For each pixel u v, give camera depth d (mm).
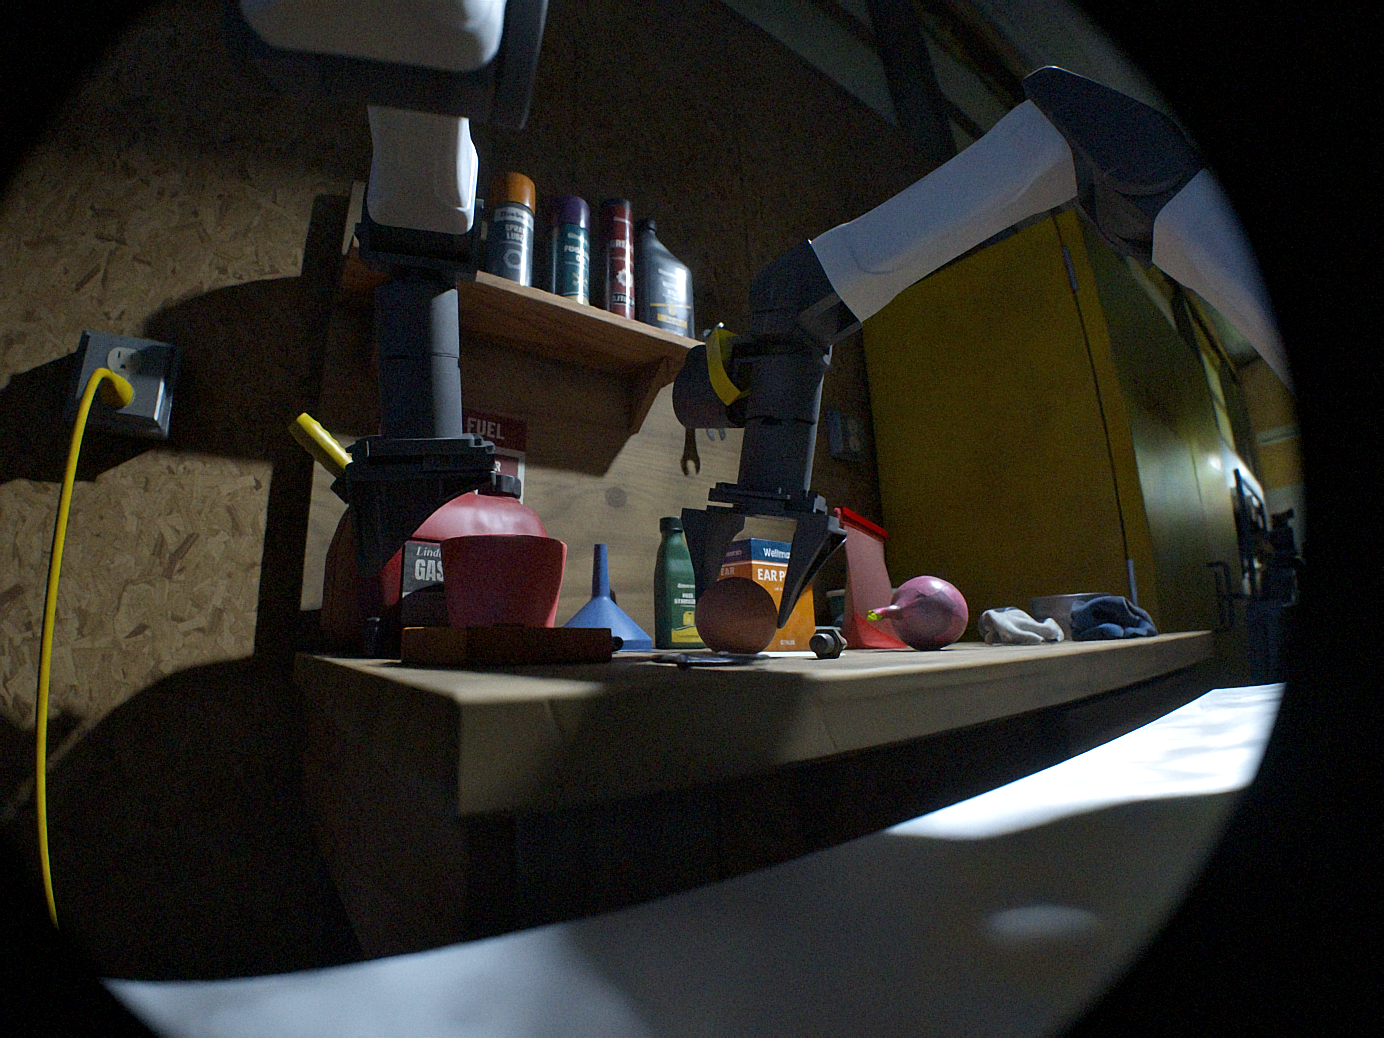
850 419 1243
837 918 125
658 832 220
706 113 1273
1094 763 250
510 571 470
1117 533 908
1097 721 412
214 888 584
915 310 1279
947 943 109
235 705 634
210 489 659
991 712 322
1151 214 303
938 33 2653
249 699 642
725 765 216
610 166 1084
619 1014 92
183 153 693
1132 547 886
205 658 626
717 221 1216
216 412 675
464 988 99
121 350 585
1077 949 96
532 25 156
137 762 571
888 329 1335
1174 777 205
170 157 684
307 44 136
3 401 553
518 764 176
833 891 140
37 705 413
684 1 1327
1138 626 616
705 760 212
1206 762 217
